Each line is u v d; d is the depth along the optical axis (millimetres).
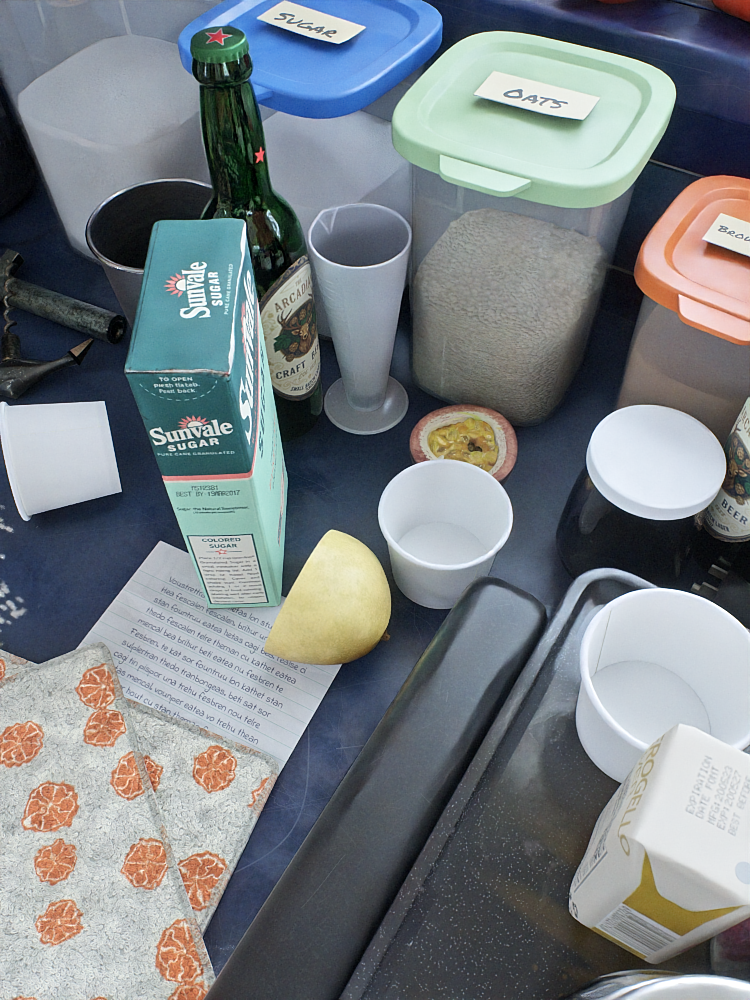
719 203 435
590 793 325
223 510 372
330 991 281
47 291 566
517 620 355
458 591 426
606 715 287
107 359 554
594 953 293
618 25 446
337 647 390
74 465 447
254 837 378
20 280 575
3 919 344
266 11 469
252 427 351
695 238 419
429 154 385
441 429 478
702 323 380
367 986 284
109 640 435
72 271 607
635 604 318
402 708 335
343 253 460
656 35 439
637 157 376
